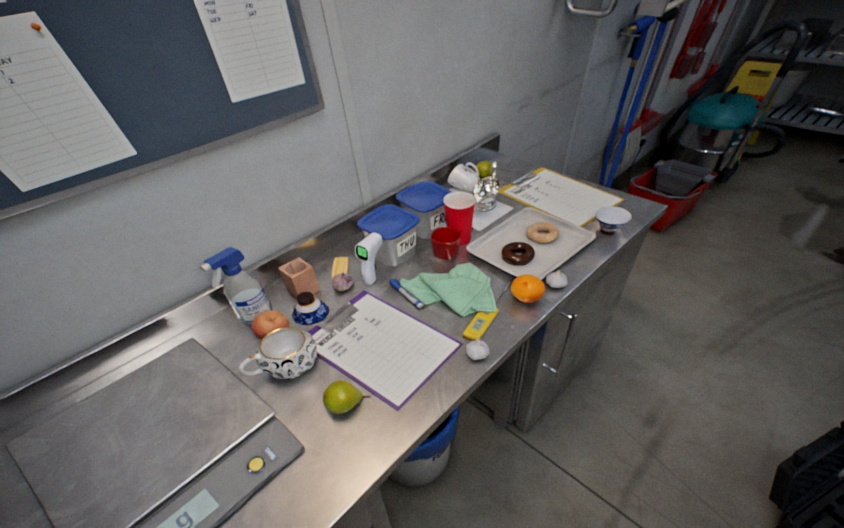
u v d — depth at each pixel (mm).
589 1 1763
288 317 1184
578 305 1393
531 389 1559
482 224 1448
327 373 1049
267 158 1107
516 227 1424
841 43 2919
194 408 934
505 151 1868
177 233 1046
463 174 1544
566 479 1703
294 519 832
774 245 2601
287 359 984
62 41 754
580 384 1984
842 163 3159
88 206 904
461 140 1618
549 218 1431
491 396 1747
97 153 849
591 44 1928
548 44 1711
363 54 1160
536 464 1743
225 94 948
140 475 845
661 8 1573
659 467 1730
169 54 853
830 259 2501
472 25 1384
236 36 913
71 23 752
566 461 1749
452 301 1169
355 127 1247
